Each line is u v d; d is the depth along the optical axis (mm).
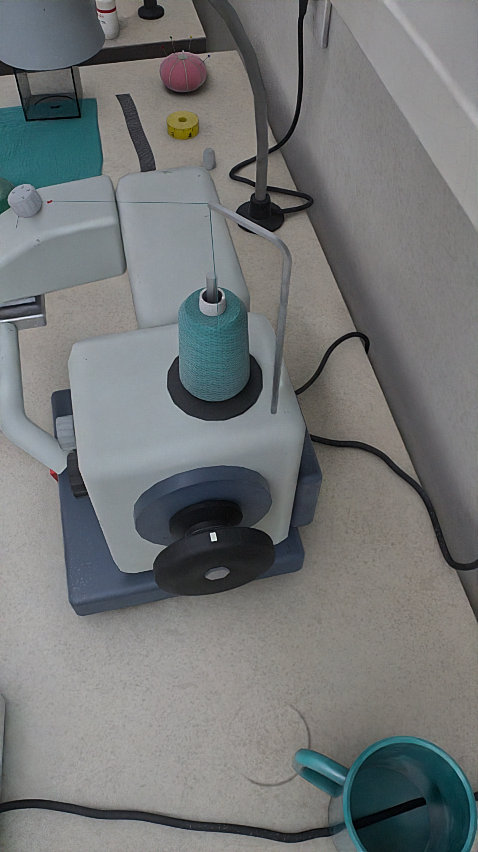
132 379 421
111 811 466
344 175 763
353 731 503
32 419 654
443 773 422
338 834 424
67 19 484
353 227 765
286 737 500
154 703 512
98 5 1016
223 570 410
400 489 619
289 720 507
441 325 591
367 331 782
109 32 1047
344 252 812
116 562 507
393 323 699
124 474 394
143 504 410
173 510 420
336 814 420
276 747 496
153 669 526
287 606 556
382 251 693
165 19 1097
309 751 424
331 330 724
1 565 571
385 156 642
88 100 960
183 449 396
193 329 360
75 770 485
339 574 572
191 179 523
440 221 557
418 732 503
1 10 480
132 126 923
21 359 695
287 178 867
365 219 724
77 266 533
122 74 1000
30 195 497
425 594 564
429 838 457
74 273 538
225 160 886
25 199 496
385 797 473
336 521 600
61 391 625
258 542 397
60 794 476
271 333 448
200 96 970
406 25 176
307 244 798
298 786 482
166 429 401
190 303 366
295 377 688
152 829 465
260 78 664
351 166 736
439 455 644
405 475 620
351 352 707
